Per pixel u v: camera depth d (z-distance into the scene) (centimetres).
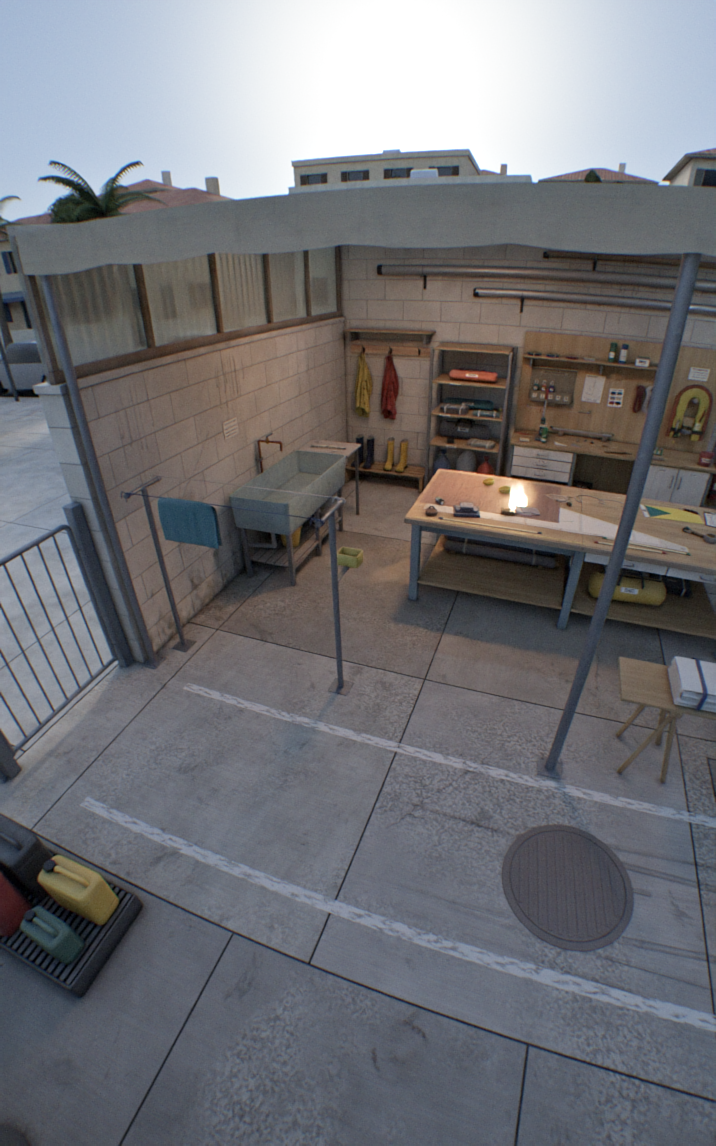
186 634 399.9
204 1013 185.8
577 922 215.1
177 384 344.8
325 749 305.3
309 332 511.4
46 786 276.6
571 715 260.6
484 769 291.2
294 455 519.8
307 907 224.8
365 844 252.6
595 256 456.8
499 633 399.1
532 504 413.9
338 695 344.0
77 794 273.2
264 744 308.2
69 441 274.8
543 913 219.7
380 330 559.8
